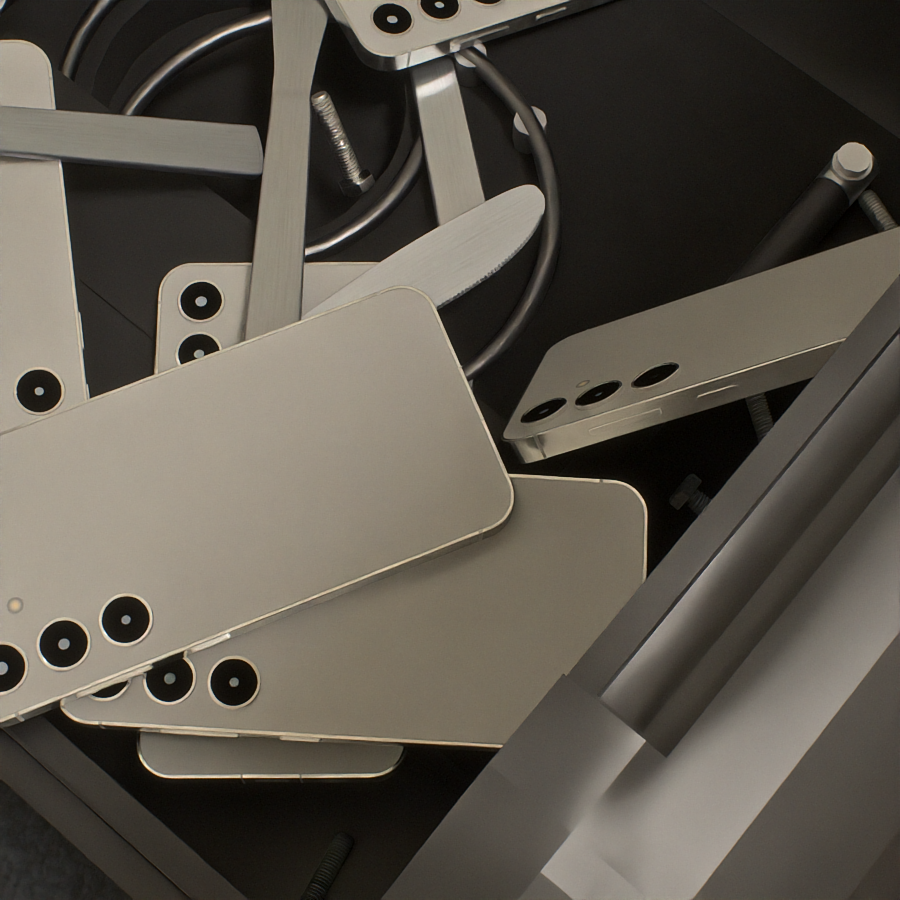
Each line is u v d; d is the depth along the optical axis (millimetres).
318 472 476
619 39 589
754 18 650
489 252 540
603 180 572
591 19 592
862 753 144
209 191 552
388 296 491
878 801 144
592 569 477
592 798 140
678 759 142
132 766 559
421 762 550
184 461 476
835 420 158
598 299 558
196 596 465
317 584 467
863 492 152
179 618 464
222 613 464
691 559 150
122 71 606
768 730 143
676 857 140
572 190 571
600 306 557
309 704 467
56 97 563
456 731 465
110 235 547
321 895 538
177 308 530
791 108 581
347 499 474
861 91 640
